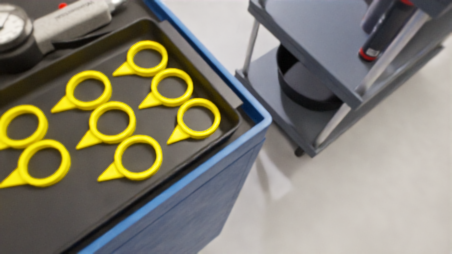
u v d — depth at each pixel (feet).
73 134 1.203
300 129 4.147
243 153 1.309
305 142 4.001
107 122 1.234
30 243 1.030
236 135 1.262
